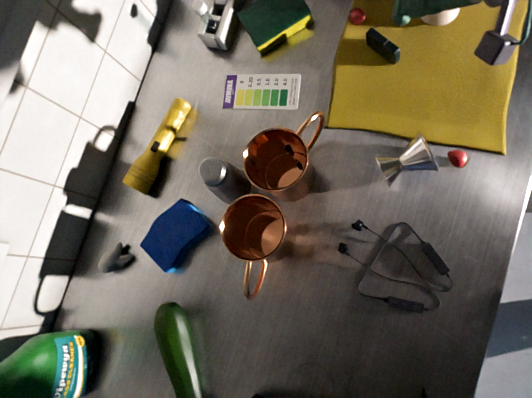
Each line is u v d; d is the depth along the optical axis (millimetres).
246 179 684
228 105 741
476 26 662
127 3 705
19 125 580
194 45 780
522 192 608
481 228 613
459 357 591
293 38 735
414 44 680
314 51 722
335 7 727
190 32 787
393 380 605
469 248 612
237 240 649
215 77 758
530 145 616
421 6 492
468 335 593
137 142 773
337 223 662
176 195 736
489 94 639
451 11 643
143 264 728
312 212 675
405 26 689
